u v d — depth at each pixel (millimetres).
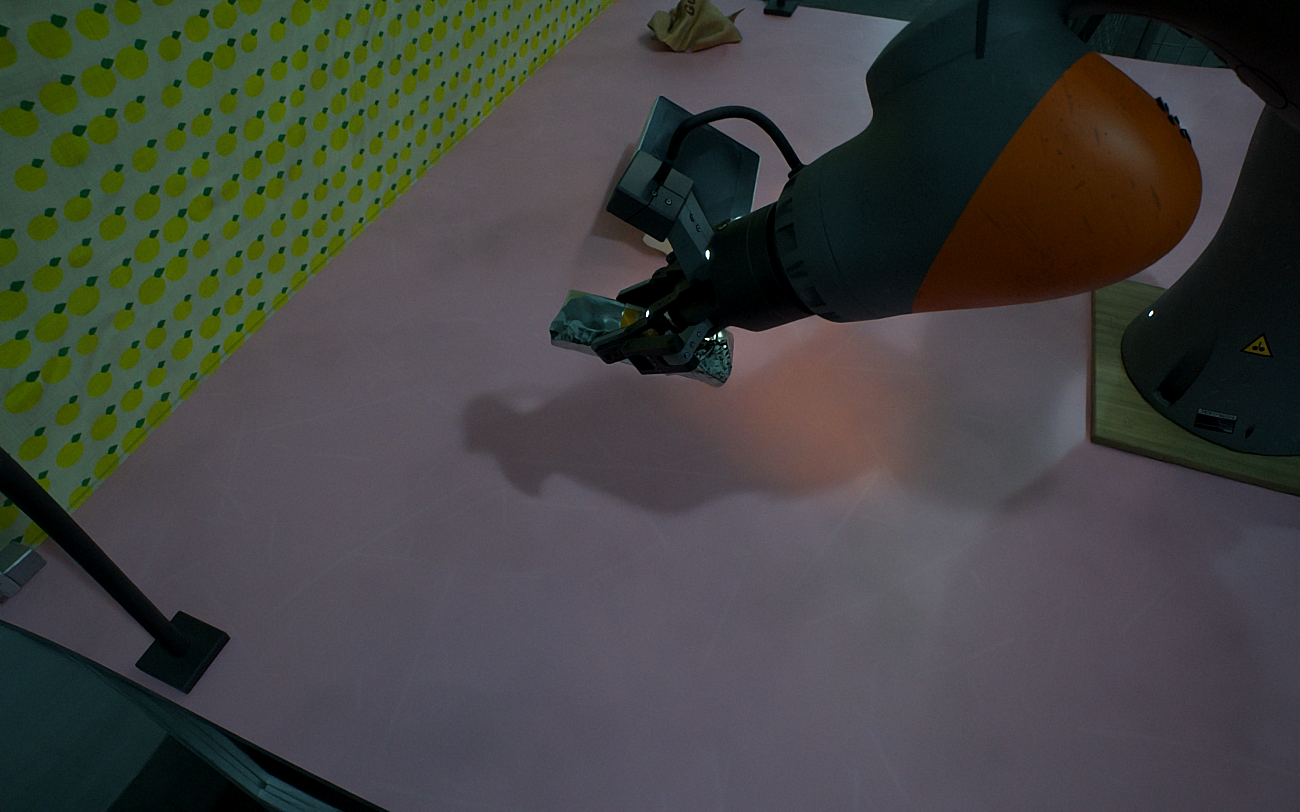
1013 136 342
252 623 714
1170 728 625
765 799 602
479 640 699
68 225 723
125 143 754
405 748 635
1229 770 604
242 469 839
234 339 962
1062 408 869
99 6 701
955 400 881
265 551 767
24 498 507
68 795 1056
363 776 620
